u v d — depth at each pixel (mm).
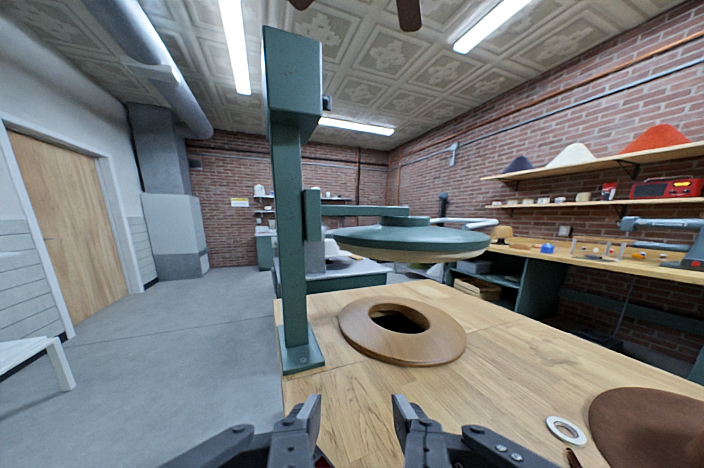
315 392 439
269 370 1338
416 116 2932
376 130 3293
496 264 2563
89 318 1987
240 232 3858
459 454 77
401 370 503
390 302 815
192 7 1397
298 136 452
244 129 3401
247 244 3946
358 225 4668
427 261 459
